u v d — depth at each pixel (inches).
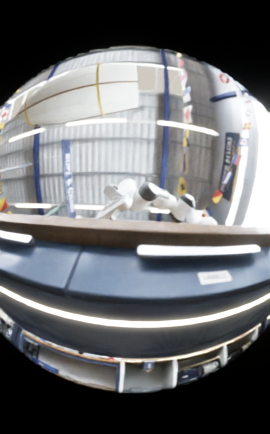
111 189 27.00
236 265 10.73
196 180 209.44
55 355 56.58
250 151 109.07
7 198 233.46
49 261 10.72
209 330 12.22
